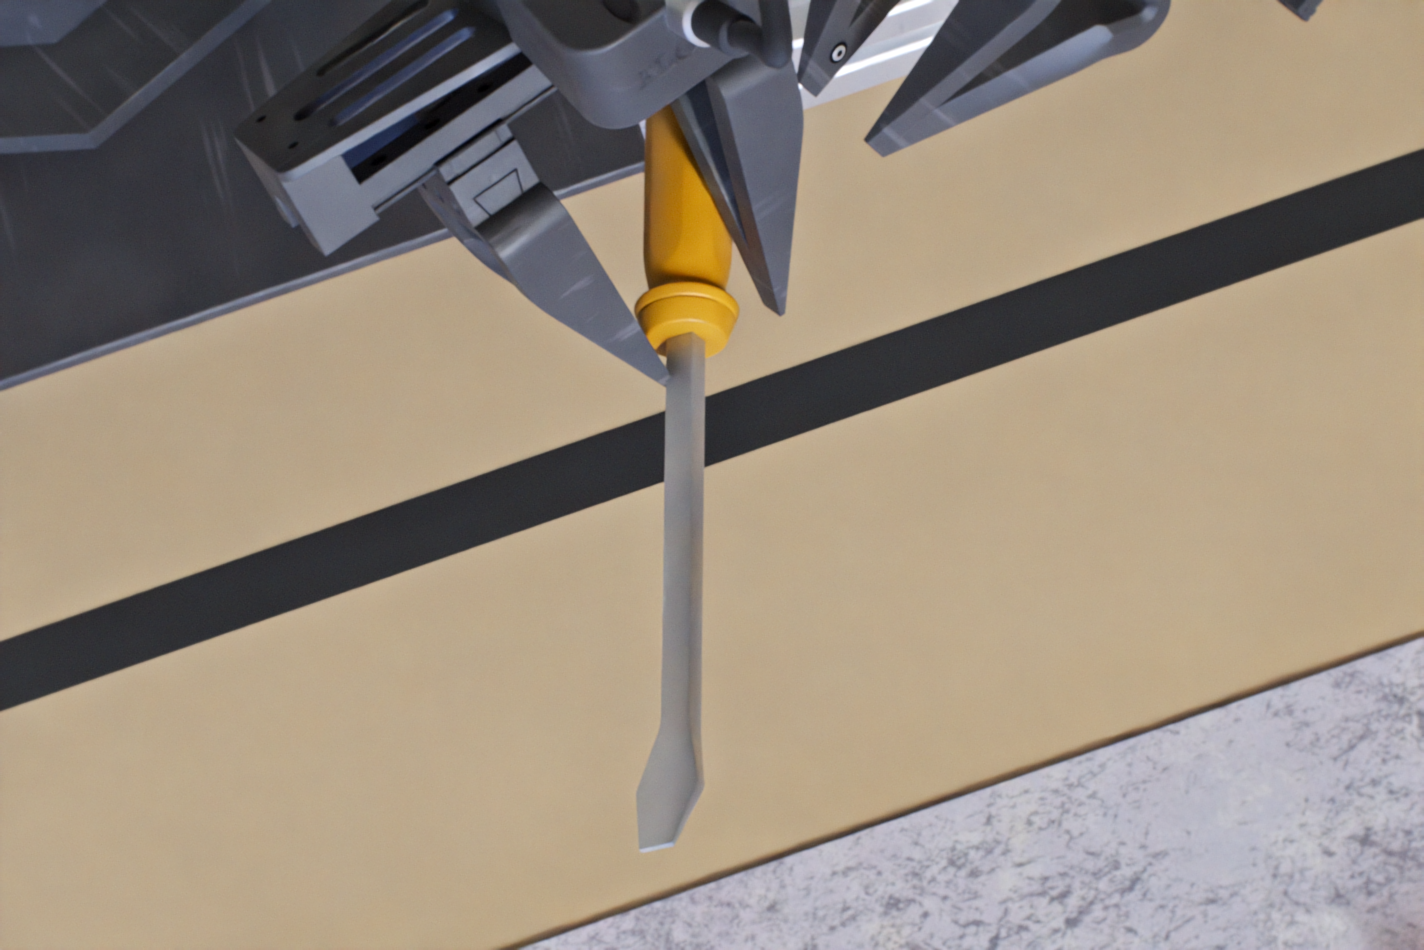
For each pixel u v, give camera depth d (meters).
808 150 1.254
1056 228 1.224
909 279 1.224
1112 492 1.174
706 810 1.142
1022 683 1.146
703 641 1.170
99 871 1.164
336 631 1.192
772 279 0.873
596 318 0.847
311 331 1.250
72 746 1.187
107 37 1.254
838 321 1.220
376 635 1.189
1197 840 1.109
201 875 1.157
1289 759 1.118
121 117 1.243
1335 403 1.177
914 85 0.858
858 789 1.137
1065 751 1.133
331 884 1.149
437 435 1.222
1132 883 1.106
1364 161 1.219
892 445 1.194
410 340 1.242
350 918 1.143
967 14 0.848
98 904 1.158
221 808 1.168
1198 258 1.210
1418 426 1.168
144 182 1.233
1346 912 1.091
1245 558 1.155
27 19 1.245
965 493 1.182
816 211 1.242
